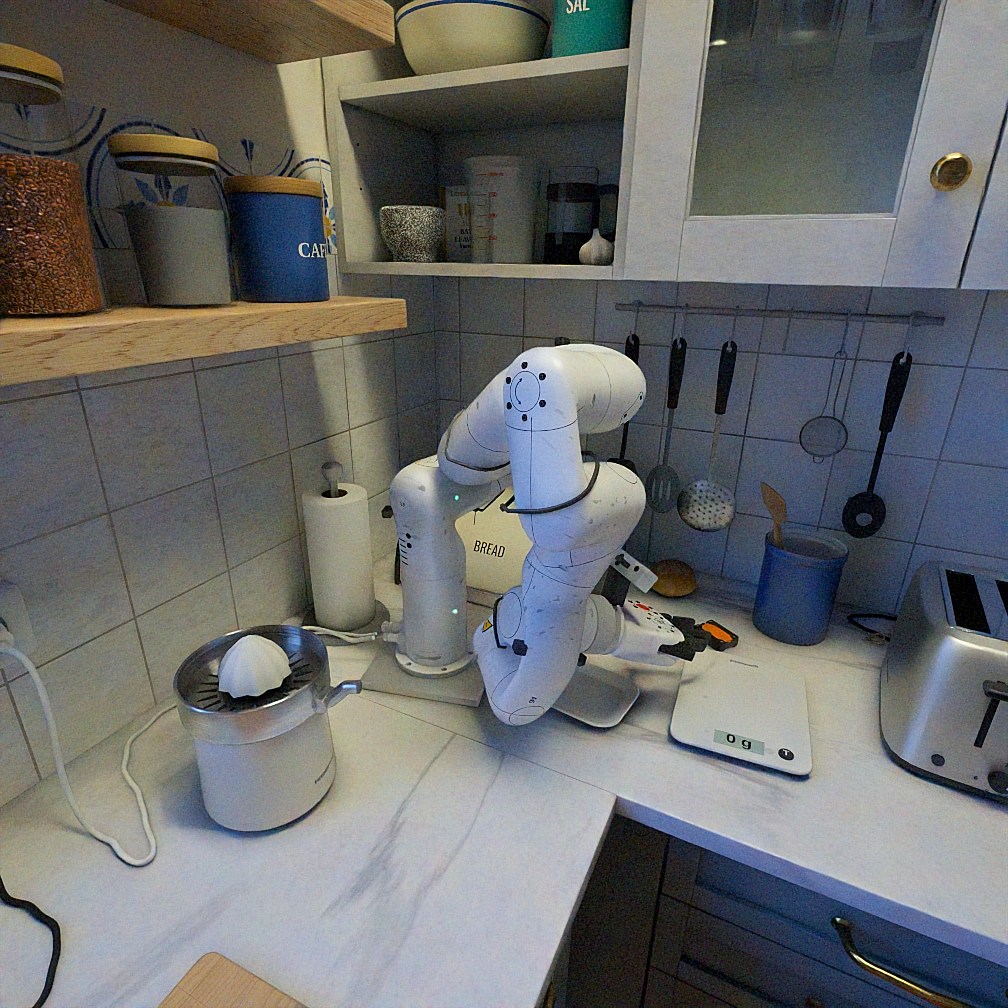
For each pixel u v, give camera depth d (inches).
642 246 30.56
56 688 28.47
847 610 43.53
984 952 22.69
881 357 38.59
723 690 34.08
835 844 25.89
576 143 41.70
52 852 25.06
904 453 39.75
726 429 44.24
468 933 22.26
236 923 22.49
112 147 23.18
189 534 33.49
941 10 23.24
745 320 41.35
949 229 25.11
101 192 26.38
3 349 17.55
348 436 44.05
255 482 37.03
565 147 42.10
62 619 28.16
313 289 30.14
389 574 47.61
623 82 32.13
